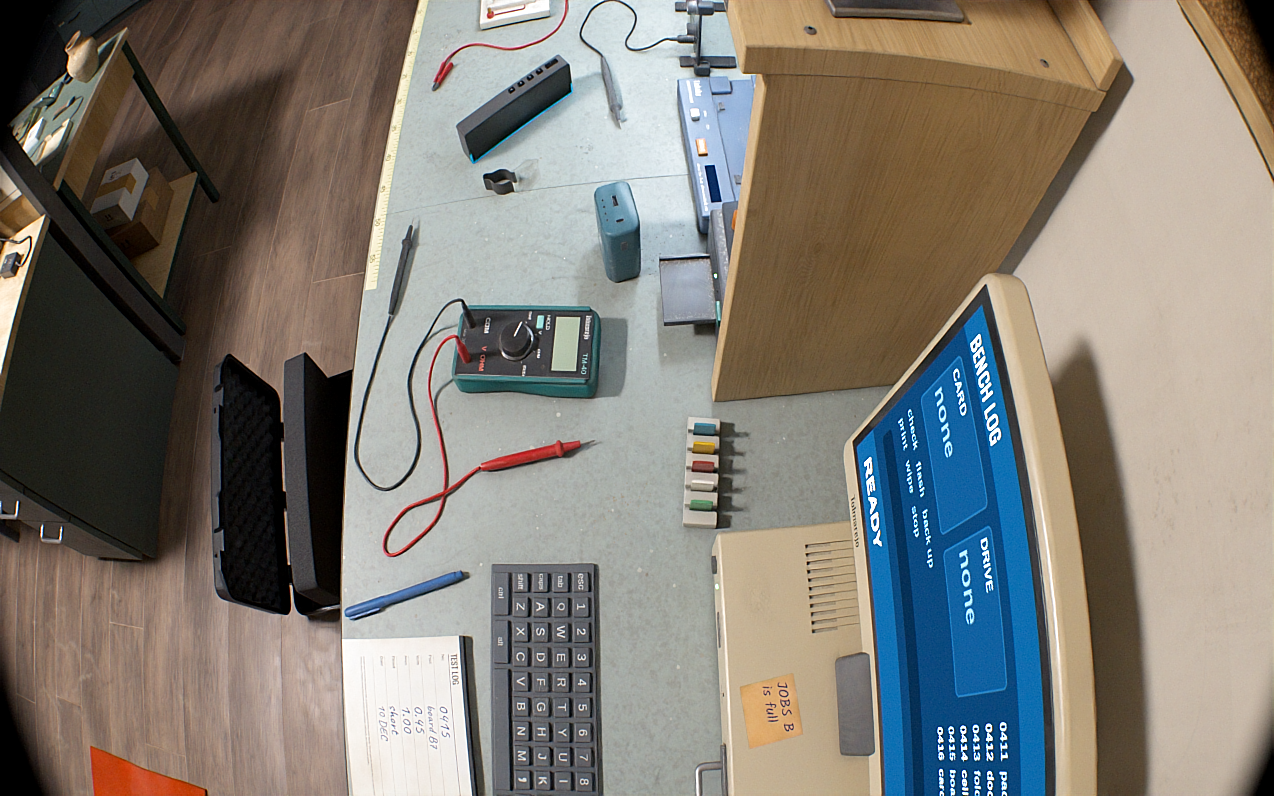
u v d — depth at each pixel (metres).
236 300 1.671
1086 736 0.241
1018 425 0.303
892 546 0.455
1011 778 0.277
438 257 0.764
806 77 0.329
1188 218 0.272
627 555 0.644
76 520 1.055
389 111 1.893
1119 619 0.365
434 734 0.575
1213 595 0.259
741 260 0.479
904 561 0.434
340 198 1.777
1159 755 0.291
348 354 1.598
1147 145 0.301
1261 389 0.218
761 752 0.519
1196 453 0.284
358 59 2.002
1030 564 0.286
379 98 1.919
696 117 0.778
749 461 0.675
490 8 0.884
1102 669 0.382
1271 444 0.210
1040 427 0.295
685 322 0.688
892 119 0.357
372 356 0.721
